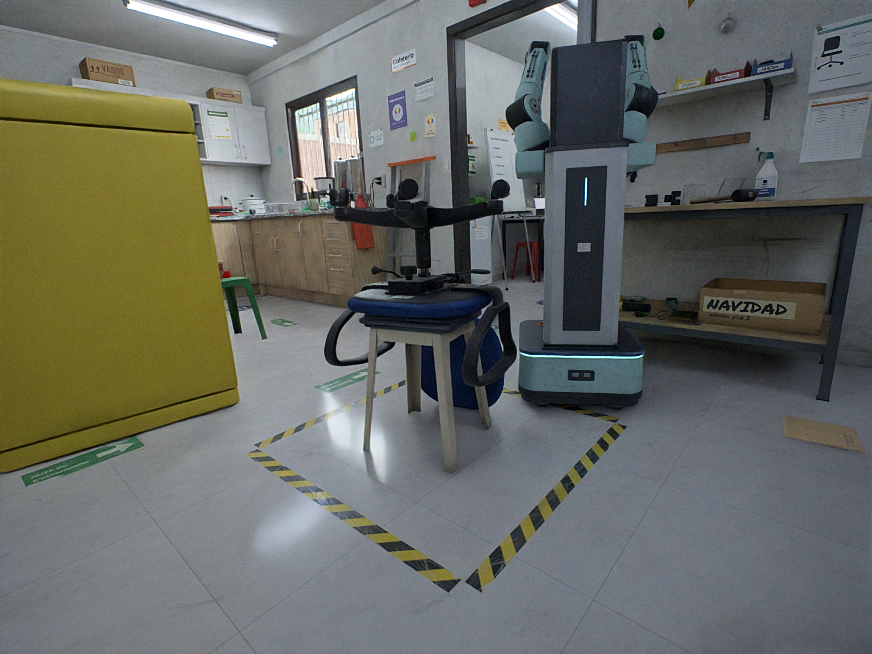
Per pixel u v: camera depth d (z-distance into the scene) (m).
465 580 0.981
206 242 1.825
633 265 2.710
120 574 1.045
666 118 2.433
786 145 2.123
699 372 2.124
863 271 2.034
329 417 1.828
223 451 1.593
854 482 1.253
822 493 1.213
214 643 0.861
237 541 1.136
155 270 1.717
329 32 4.040
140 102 1.624
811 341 1.756
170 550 1.115
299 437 1.670
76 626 0.912
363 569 1.025
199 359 1.864
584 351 1.703
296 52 4.422
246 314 4.024
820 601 0.888
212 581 1.011
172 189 1.721
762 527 1.097
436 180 3.608
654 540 1.071
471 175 4.444
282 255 4.470
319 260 4.046
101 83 3.913
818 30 1.971
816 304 1.780
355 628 0.878
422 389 1.886
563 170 1.590
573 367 1.714
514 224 5.519
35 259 1.483
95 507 1.304
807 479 1.276
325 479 1.390
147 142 1.649
